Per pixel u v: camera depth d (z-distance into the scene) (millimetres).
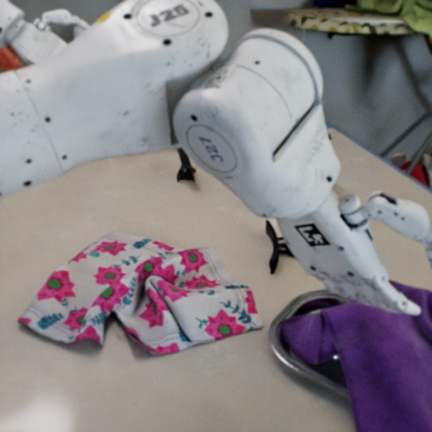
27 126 344
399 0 1820
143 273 638
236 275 701
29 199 865
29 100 346
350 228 424
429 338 555
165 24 369
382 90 2464
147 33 364
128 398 515
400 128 2598
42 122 348
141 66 354
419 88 2524
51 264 707
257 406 513
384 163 1058
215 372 549
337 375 551
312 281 696
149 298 620
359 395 504
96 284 667
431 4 1896
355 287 496
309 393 530
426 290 574
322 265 465
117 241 758
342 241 421
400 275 717
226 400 518
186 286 671
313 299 640
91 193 893
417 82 2505
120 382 532
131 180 943
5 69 1711
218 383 536
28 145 347
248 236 790
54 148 357
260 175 368
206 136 362
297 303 629
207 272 695
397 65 2427
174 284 673
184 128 371
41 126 348
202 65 367
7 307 627
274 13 2133
